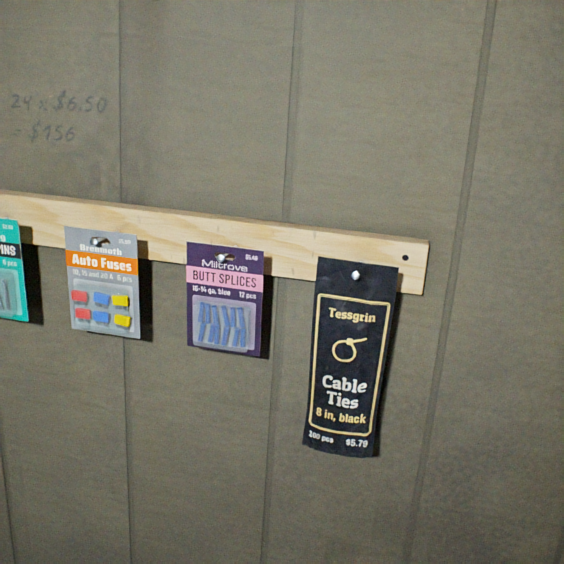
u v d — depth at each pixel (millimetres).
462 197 930
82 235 958
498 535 1098
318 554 1170
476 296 972
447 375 1020
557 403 1005
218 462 1140
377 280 906
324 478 1116
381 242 950
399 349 1019
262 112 937
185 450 1143
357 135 926
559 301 955
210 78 933
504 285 960
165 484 1174
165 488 1177
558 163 894
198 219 983
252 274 936
